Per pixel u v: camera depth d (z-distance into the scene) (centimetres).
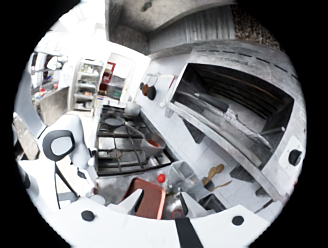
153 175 52.8
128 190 36.2
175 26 54.0
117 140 100.8
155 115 114.4
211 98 18.3
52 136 9.9
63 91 113.9
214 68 24.1
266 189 6.1
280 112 9.2
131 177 44.6
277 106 9.9
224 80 27.7
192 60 29.3
